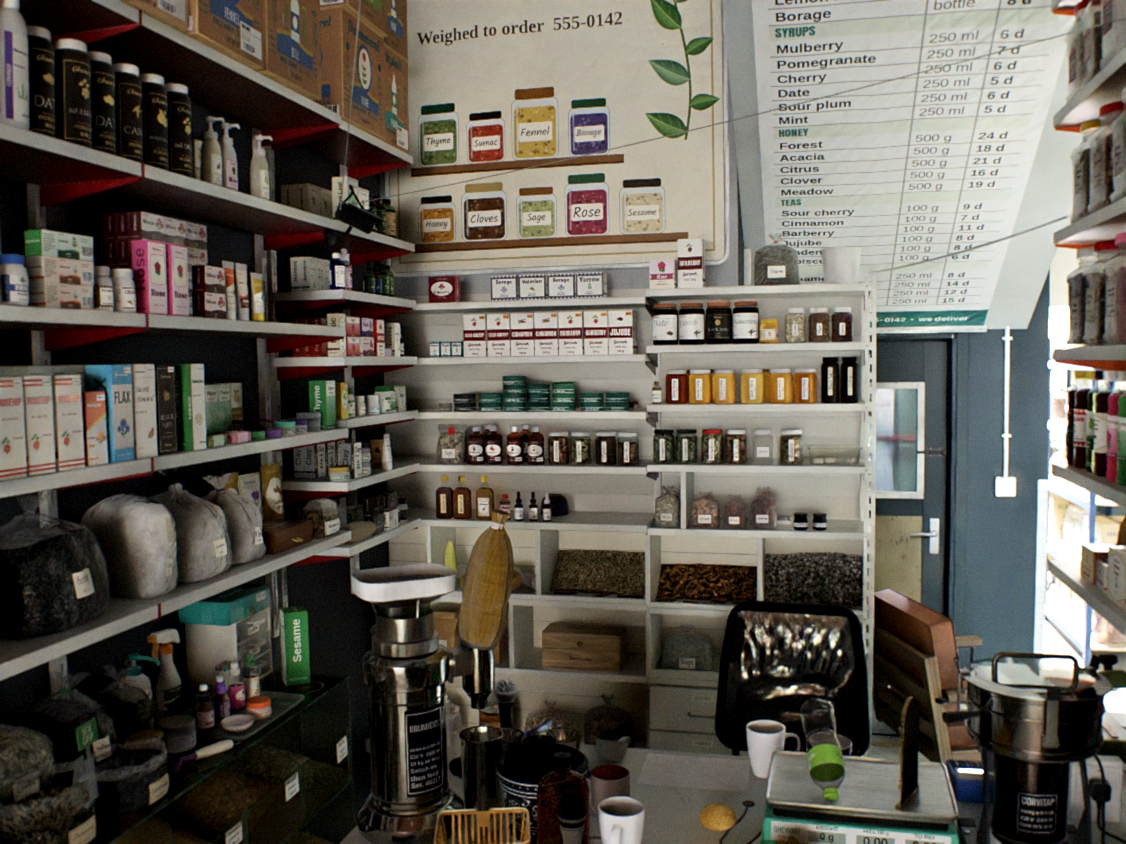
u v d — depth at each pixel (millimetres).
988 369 4440
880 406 4656
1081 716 1593
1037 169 3467
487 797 1927
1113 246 2001
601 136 3721
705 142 3638
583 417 3524
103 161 1937
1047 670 1711
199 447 2298
